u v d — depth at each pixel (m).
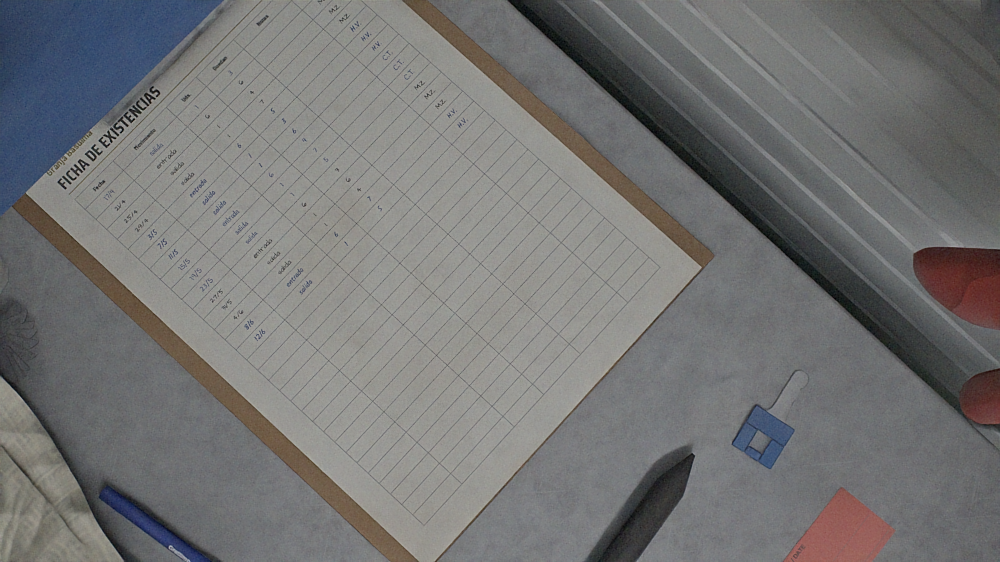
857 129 0.897
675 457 0.953
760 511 0.948
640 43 1.042
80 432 0.948
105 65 0.377
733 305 0.969
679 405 0.958
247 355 0.954
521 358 0.957
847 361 0.964
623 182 0.977
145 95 0.980
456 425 0.949
